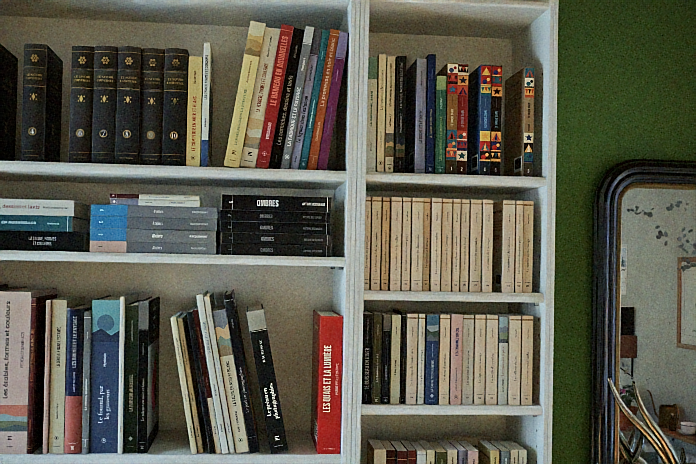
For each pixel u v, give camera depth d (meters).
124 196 1.793
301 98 1.837
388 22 2.010
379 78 1.859
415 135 1.861
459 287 1.875
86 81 1.804
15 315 1.764
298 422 2.066
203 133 1.818
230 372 1.810
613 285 2.106
